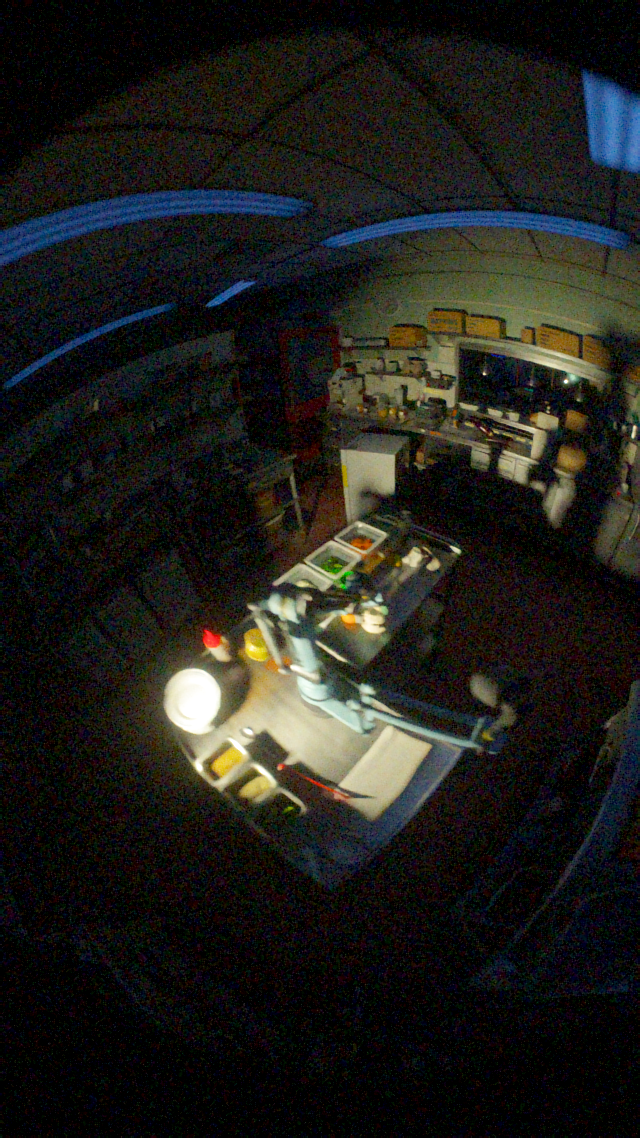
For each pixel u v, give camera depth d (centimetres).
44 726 88.1
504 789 110.1
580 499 198.3
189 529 176.8
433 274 198.7
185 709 72.9
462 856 79.8
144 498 192.3
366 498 258.0
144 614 163.9
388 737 74.1
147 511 169.7
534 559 252.4
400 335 250.7
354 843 47.5
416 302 234.9
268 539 256.4
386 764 67.6
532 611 207.7
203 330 333.1
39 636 80.9
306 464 381.2
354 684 86.5
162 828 74.8
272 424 474.6
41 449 90.2
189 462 217.7
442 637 198.1
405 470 265.7
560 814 73.1
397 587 120.0
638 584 182.6
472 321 199.4
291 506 334.8
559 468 202.0
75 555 138.4
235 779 56.8
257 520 226.4
